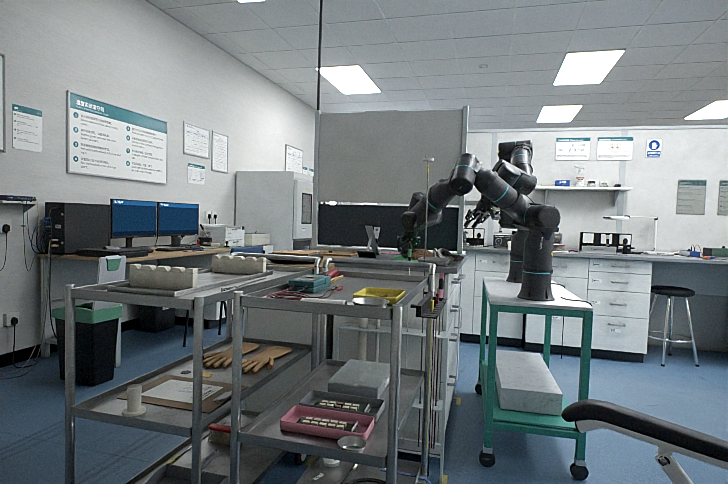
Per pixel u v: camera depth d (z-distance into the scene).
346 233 3.025
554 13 4.161
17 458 1.958
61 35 3.382
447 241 2.852
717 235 4.038
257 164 6.267
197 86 4.940
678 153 4.094
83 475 1.849
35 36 3.193
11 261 3.102
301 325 2.123
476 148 4.555
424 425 1.673
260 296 1.243
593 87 6.339
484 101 7.259
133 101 4.080
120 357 3.158
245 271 1.862
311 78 6.355
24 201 3.170
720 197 4.018
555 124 8.748
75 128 3.512
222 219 5.511
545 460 2.087
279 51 5.340
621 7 4.005
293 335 2.135
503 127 9.179
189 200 4.895
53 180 3.372
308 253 2.195
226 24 4.640
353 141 2.963
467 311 4.030
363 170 2.953
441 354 1.978
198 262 4.257
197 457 1.199
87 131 3.616
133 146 4.083
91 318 2.715
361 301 1.168
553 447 2.212
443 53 5.243
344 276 1.754
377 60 5.547
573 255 3.660
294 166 7.391
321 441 1.173
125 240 4.062
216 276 1.771
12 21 3.038
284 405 1.389
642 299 3.573
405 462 1.718
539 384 2.160
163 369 1.669
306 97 7.375
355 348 2.078
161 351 3.529
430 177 2.841
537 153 4.406
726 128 3.991
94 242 3.454
